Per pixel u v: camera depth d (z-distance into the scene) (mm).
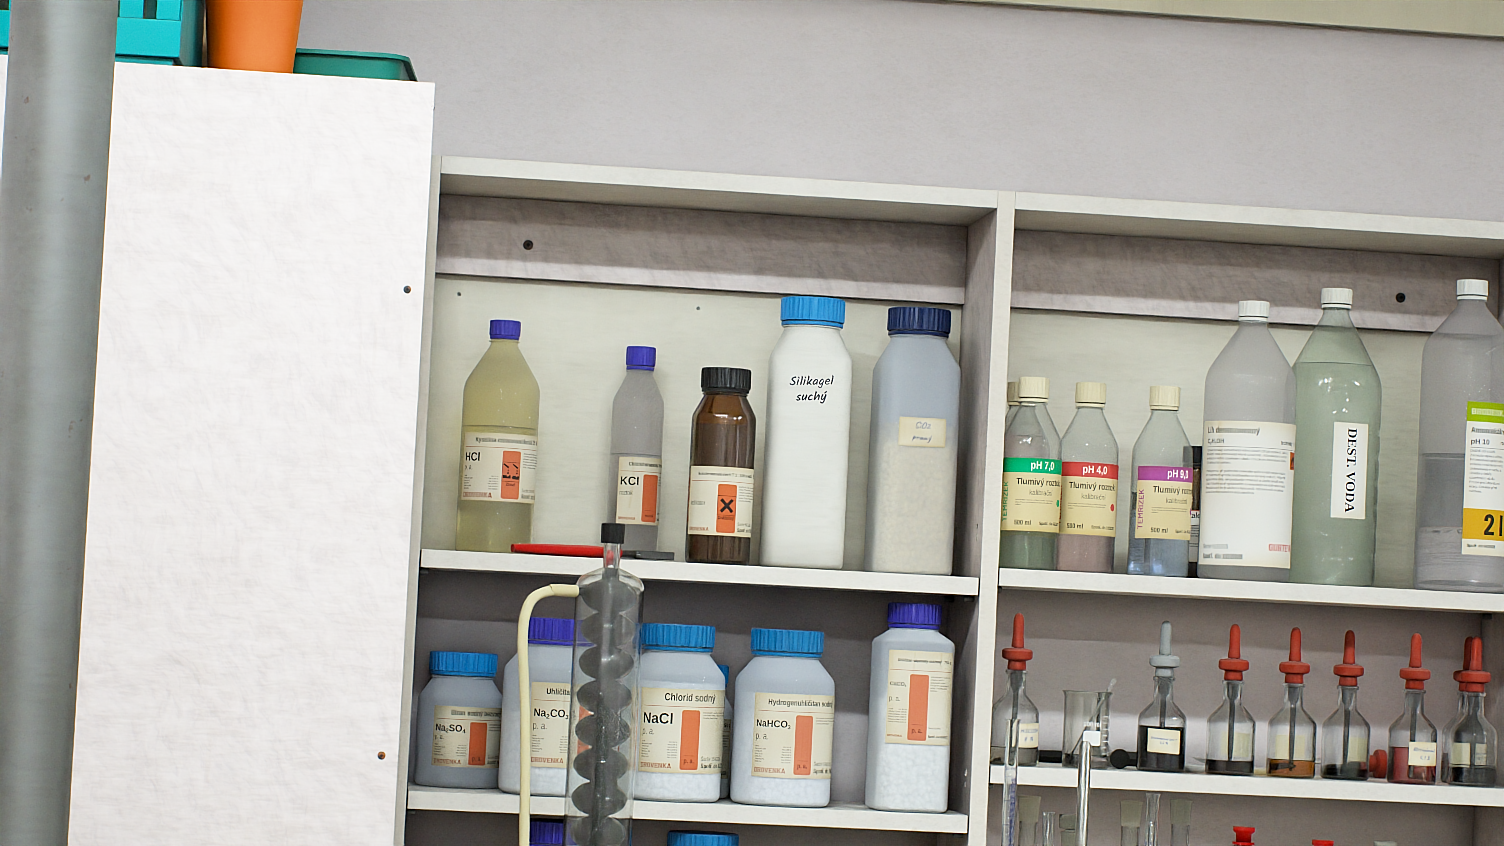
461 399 3876
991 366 3740
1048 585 3735
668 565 3694
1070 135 3965
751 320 3914
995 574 3729
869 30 3947
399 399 3124
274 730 3098
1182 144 3978
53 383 1084
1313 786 3754
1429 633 3979
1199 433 3960
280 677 3101
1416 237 3827
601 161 3909
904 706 3719
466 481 3769
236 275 3115
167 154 3114
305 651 3105
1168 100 3979
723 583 3792
